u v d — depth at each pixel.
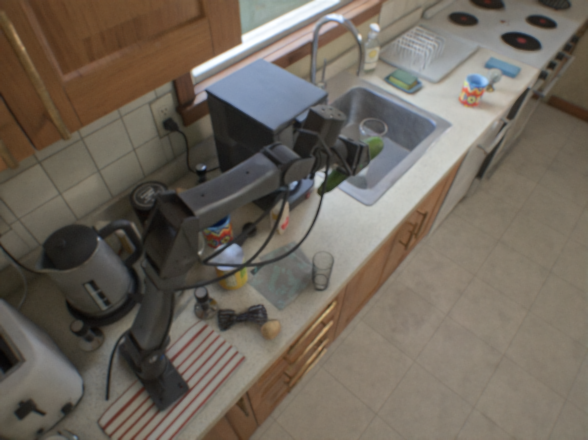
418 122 1.485
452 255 2.167
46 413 0.754
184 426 0.811
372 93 1.553
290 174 0.711
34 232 0.963
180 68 0.649
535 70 1.671
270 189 0.706
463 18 1.927
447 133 1.400
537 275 2.097
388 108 1.542
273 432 1.619
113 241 1.018
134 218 1.144
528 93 1.776
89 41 0.516
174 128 1.079
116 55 0.557
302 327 0.962
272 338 0.909
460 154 1.335
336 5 1.461
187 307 0.978
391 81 1.572
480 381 1.756
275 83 0.989
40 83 0.455
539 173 2.571
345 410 1.676
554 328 1.914
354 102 1.613
